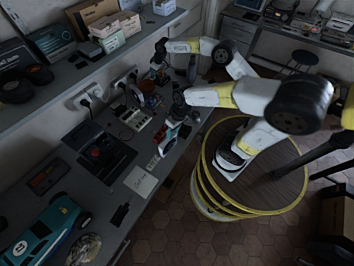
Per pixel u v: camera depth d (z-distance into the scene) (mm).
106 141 809
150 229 1429
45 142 837
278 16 1844
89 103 873
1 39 532
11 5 507
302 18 1752
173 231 1427
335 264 1290
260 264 1324
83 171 833
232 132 698
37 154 830
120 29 664
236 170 789
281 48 2470
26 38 555
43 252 558
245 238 1419
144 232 1415
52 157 868
